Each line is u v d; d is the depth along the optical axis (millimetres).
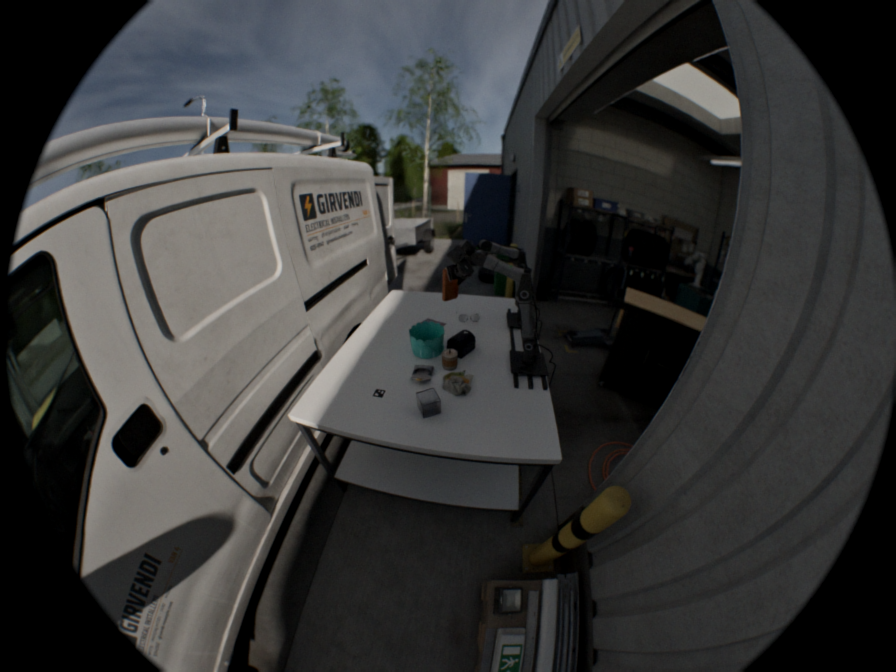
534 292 3614
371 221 1938
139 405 310
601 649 296
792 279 164
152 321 385
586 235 3312
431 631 639
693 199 2953
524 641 436
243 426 752
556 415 1945
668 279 3858
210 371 609
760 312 260
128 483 193
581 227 3238
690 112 1625
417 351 1308
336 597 737
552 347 2815
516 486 1216
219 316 660
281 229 961
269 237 903
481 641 507
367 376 1187
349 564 929
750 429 258
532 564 954
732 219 2520
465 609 757
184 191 429
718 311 407
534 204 2946
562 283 4285
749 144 183
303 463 1148
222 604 292
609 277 3755
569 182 3389
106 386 205
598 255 3715
